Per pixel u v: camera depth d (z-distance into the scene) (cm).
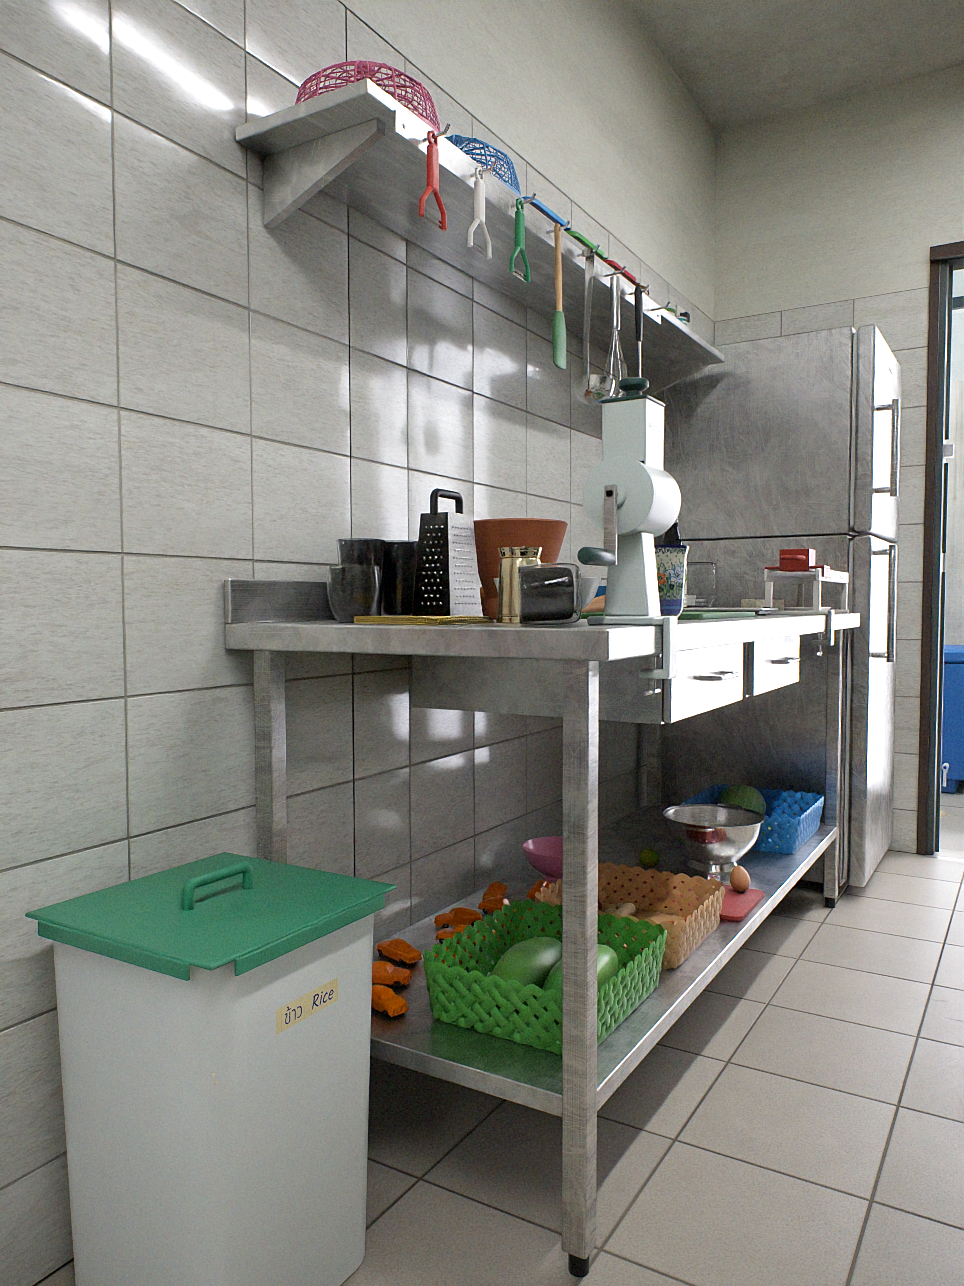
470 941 154.8
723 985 212.5
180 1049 100.7
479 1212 133.5
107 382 125.4
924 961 226.3
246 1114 102.6
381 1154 147.6
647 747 292.2
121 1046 106.1
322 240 161.7
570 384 247.6
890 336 320.0
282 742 146.2
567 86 241.1
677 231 314.7
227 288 143.2
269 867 131.2
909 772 323.3
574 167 245.8
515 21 217.1
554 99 235.0
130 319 128.3
